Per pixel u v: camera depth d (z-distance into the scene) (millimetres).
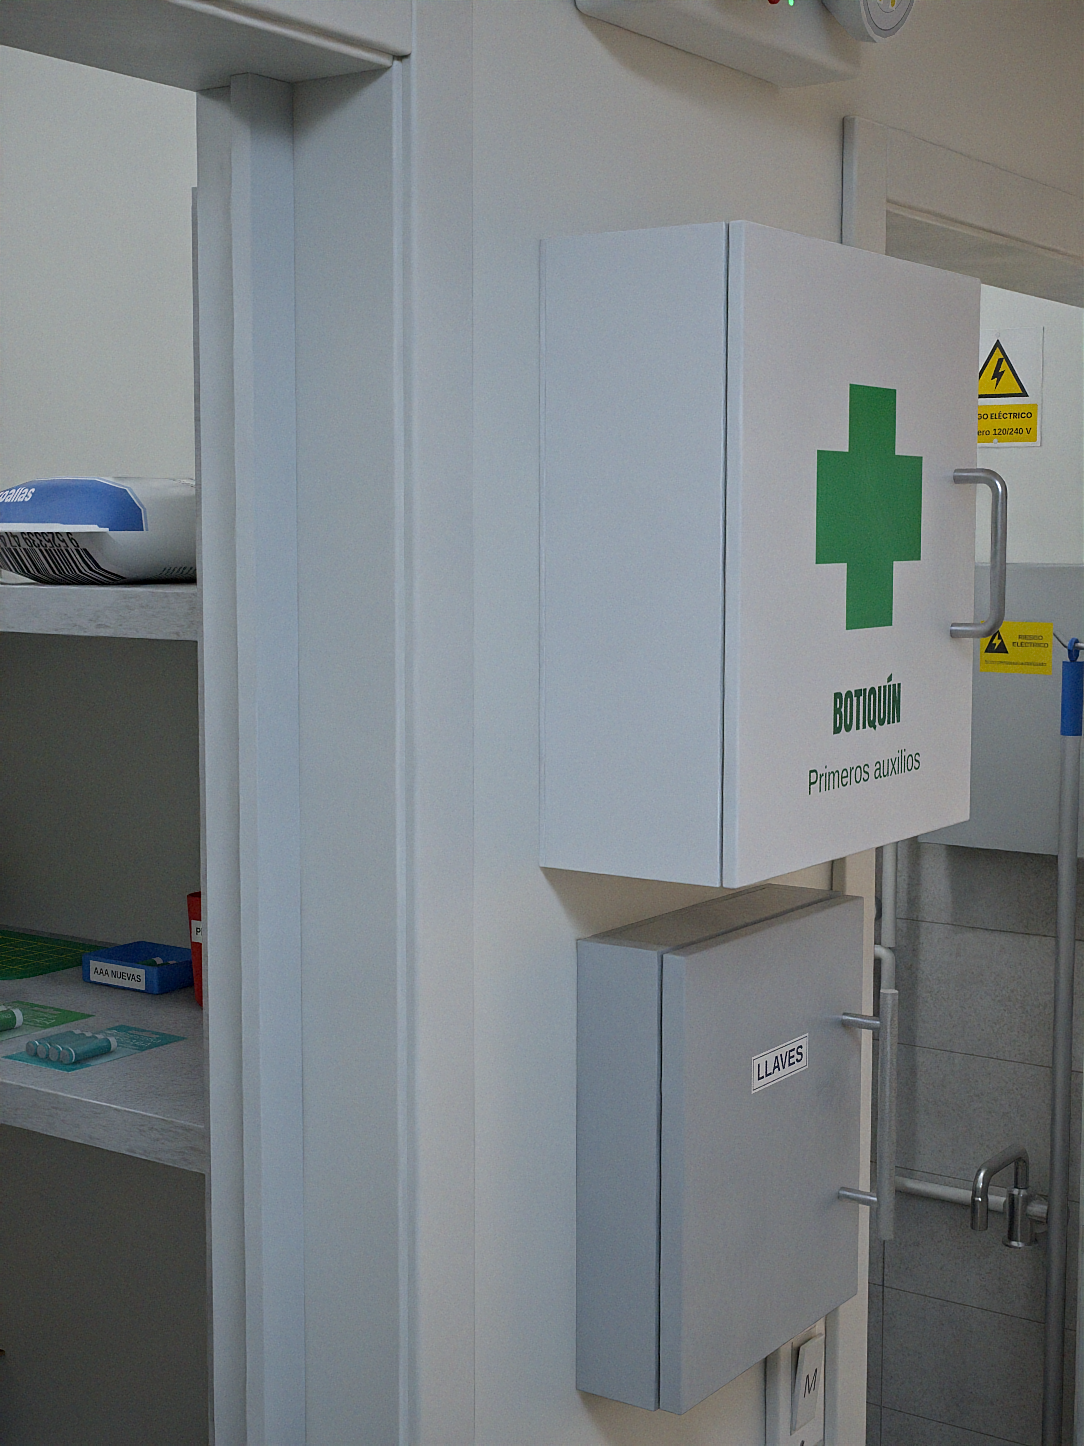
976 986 3156
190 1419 1777
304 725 1109
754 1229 1279
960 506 1338
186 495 1309
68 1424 1869
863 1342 1570
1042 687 2950
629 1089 1217
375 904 1090
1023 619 2959
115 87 1707
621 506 1142
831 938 1345
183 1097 1286
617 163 1222
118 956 1639
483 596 1135
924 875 3192
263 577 1081
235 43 990
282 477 1089
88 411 1755
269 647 1088
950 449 1320
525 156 1145
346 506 1081
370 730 1083
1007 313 3047
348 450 1077
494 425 1135
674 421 1119
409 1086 1094
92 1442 1852
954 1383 3228
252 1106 1106
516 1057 1186
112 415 1738
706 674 1119
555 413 1163
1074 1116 3082
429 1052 1097
